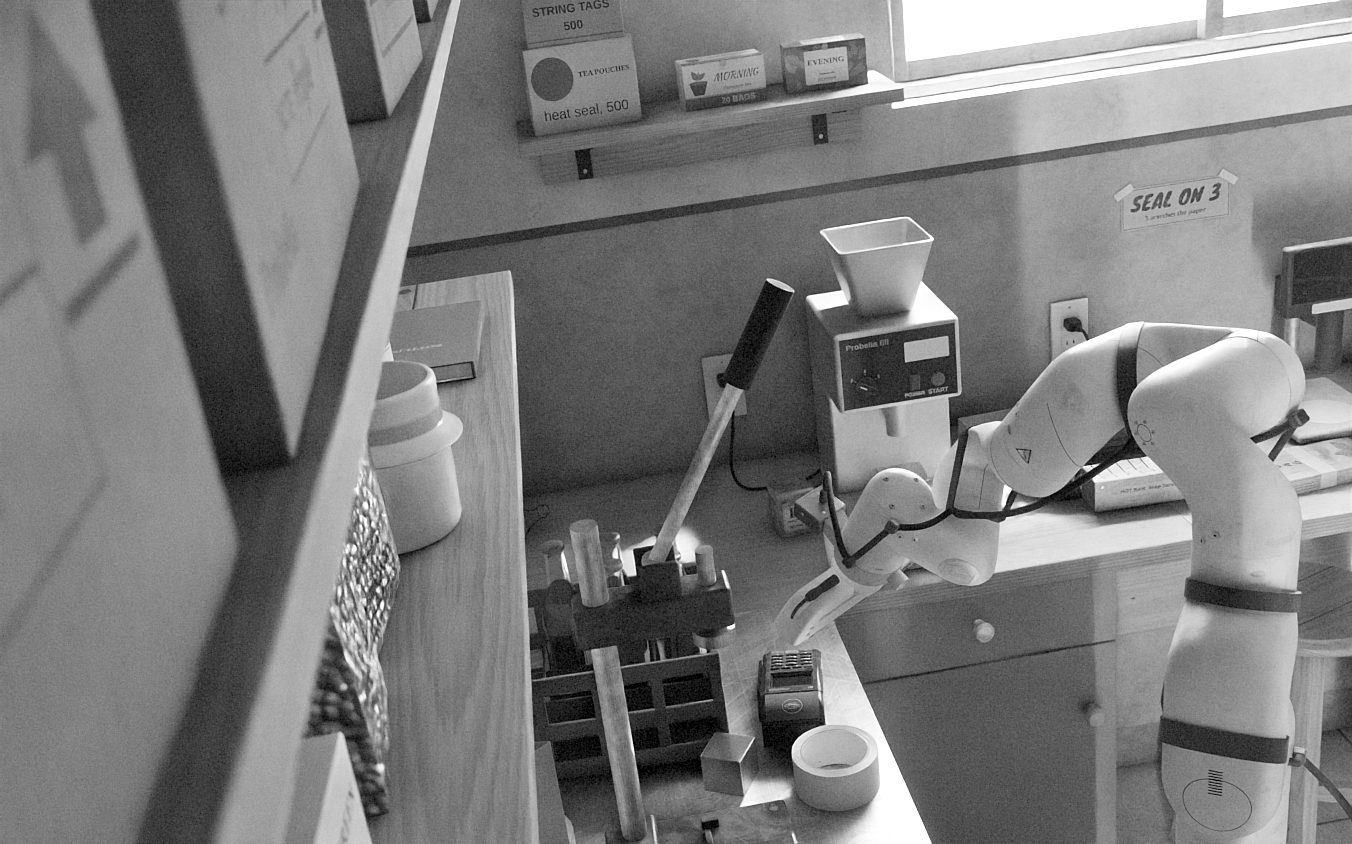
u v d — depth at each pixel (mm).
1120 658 2881
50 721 189
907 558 1590
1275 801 1155
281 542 307
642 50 2304
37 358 205
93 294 233
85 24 253
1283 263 2303
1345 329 2654
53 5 236
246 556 303
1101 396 1233
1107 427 1252
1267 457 1122
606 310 2466
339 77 784
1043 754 2309
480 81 2293
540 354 2482
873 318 2230
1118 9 2489
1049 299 2558
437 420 1094
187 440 274
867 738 1656
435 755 849
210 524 281
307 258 425
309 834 568
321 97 535
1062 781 2335
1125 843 2777
